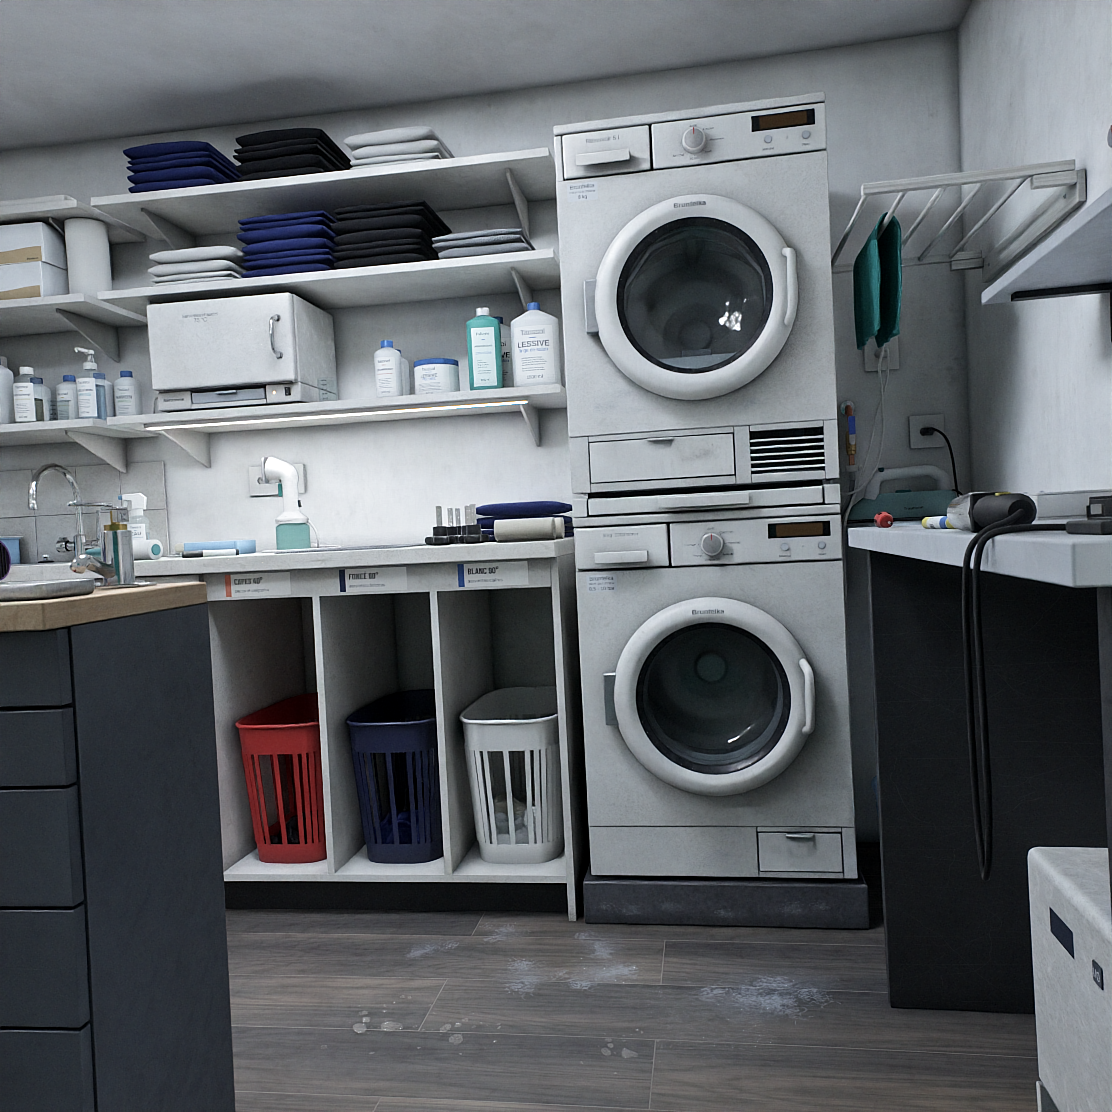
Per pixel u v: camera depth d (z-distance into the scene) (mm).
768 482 2193
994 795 1723
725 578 2118
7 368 2954
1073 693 1695
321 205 2673
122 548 1220
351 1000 1897
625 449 2142
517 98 2727
